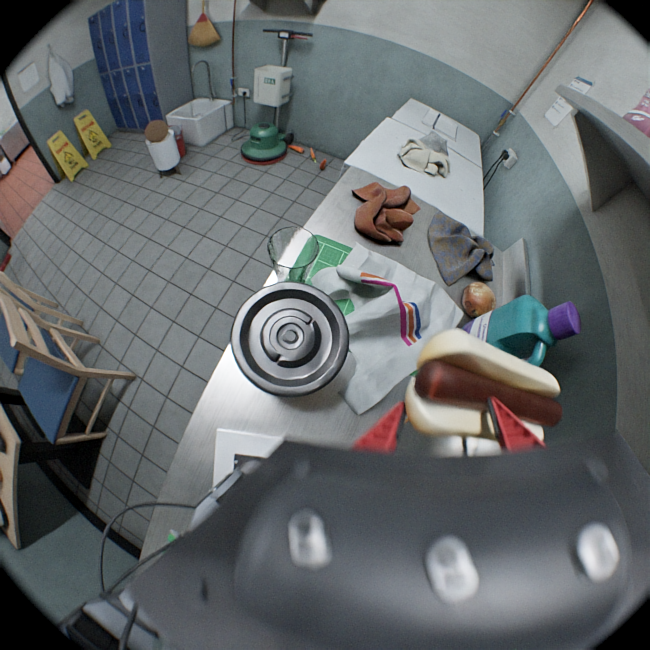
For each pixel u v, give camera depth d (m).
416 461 0.062
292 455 0.076
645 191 0.148
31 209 1.061
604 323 0.276
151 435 0.987
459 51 0.755
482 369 0.119
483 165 1.188
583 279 0.355
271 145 1.657
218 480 0.331
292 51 1.073
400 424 0.120
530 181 0.650
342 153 1.900
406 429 0.445
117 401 0.984
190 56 1.090
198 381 1.152
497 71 0.759
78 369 0.619
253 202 1.594
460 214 0.753
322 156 1.928
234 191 1.596
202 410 0.377
